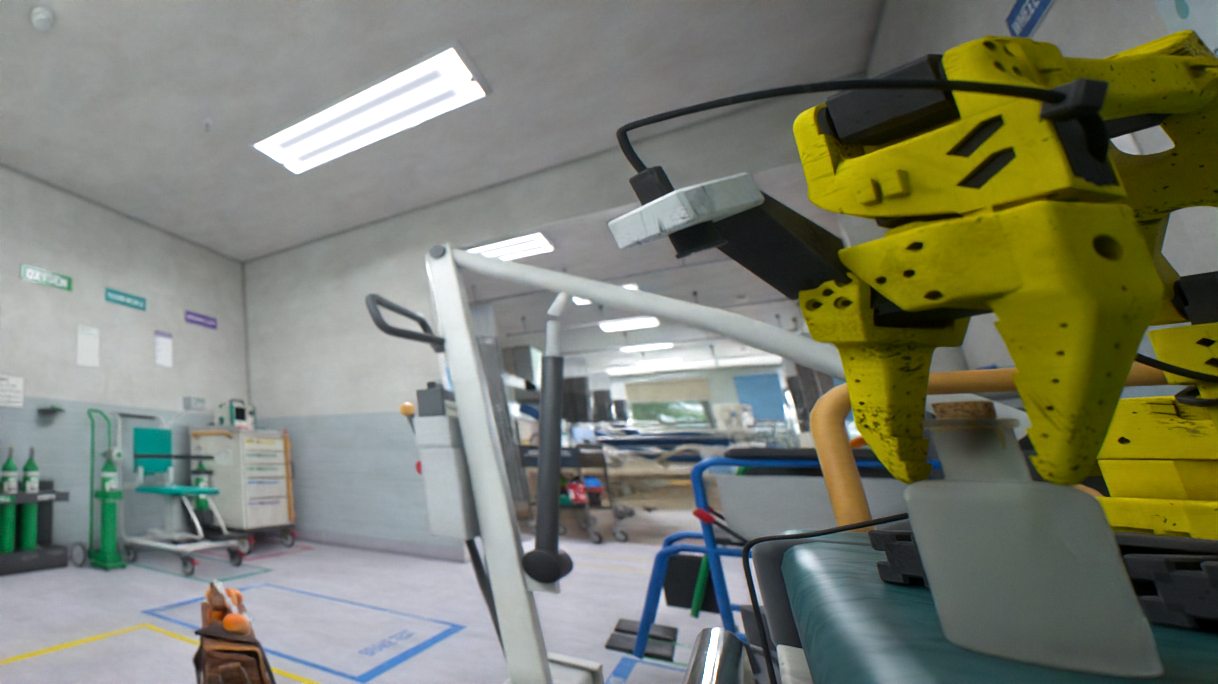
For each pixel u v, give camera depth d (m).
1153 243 0.275
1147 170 0.267
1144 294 0.184
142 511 4.179
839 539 0.528
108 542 3.401
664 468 5.849
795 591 0.372
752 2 2.389
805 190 3.748
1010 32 1.603
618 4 2.412
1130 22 1.210
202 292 5.120
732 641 0.390
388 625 2.309
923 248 0.214
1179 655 0.203
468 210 4.097
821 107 0.260
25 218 3.893
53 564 3.352
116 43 2.693
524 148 3.521
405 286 4.364
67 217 4.158
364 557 3.950
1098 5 1.283
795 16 2.458
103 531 3.428
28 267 3.836
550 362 1.268
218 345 5.151
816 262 0.241
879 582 0.327
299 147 3.539
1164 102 0.231
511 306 7.036
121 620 2.311
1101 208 0.191
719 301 6.665
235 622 1.134
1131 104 0.231
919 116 0.231
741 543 1.446
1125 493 0.299
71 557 3.471
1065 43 1.412
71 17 2.538
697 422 5.266
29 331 3.759
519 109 3.136
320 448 4.703
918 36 2.159
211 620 1.215
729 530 1.440
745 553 0.469
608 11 2.450
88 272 4.209
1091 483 1.484
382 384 4.386
